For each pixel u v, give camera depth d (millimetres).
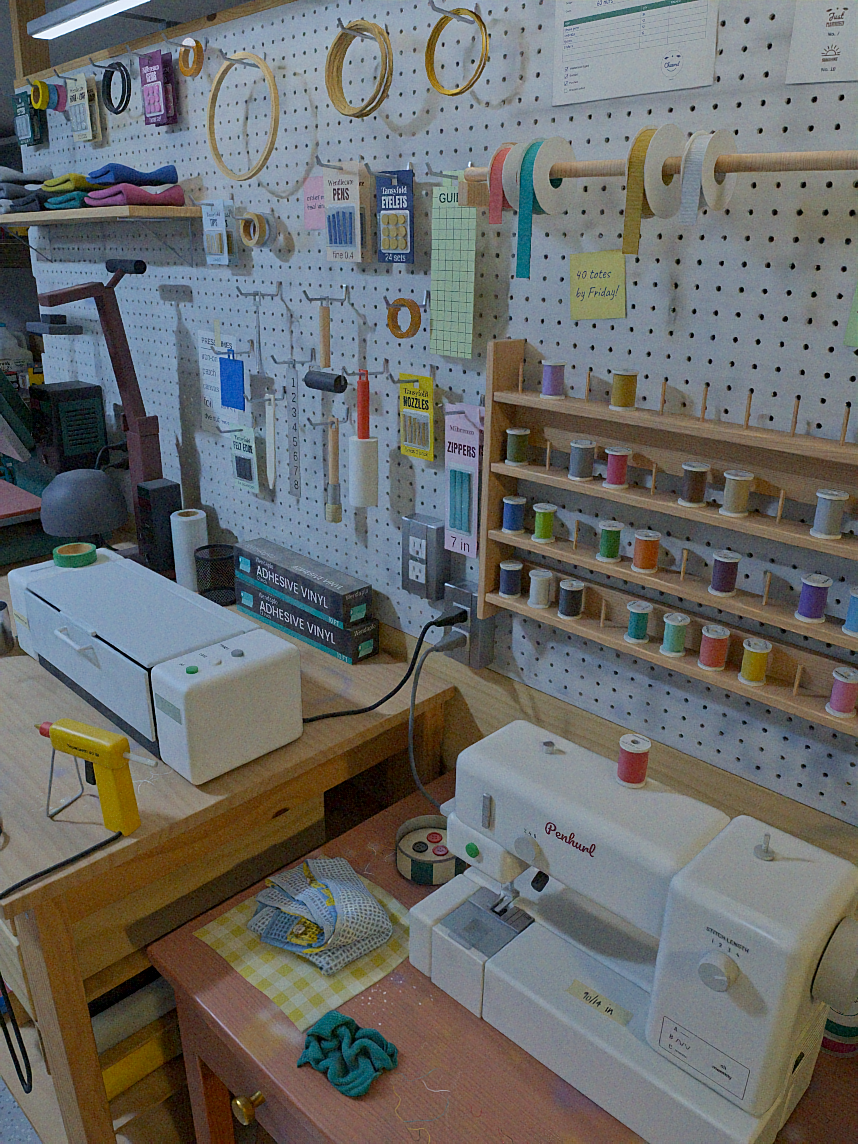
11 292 3754
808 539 835
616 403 959
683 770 1082
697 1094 743
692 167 777
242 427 1521
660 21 864
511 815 853
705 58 842
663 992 749
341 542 1457
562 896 981
